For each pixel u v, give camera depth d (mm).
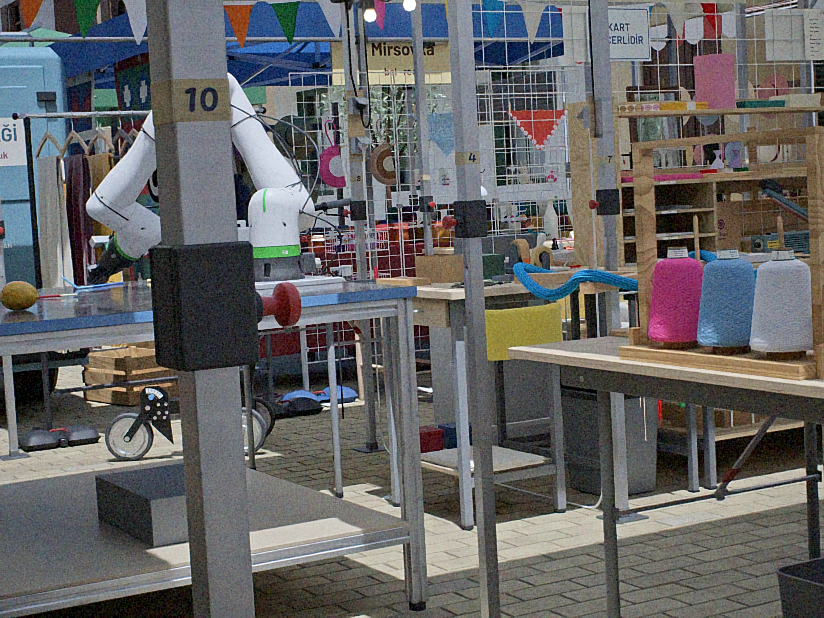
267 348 7418
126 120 8762
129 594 3407
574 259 5995
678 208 5653
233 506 972
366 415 6192
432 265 5027
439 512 4933
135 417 6240
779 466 5391
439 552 4388
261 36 7893
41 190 6968
